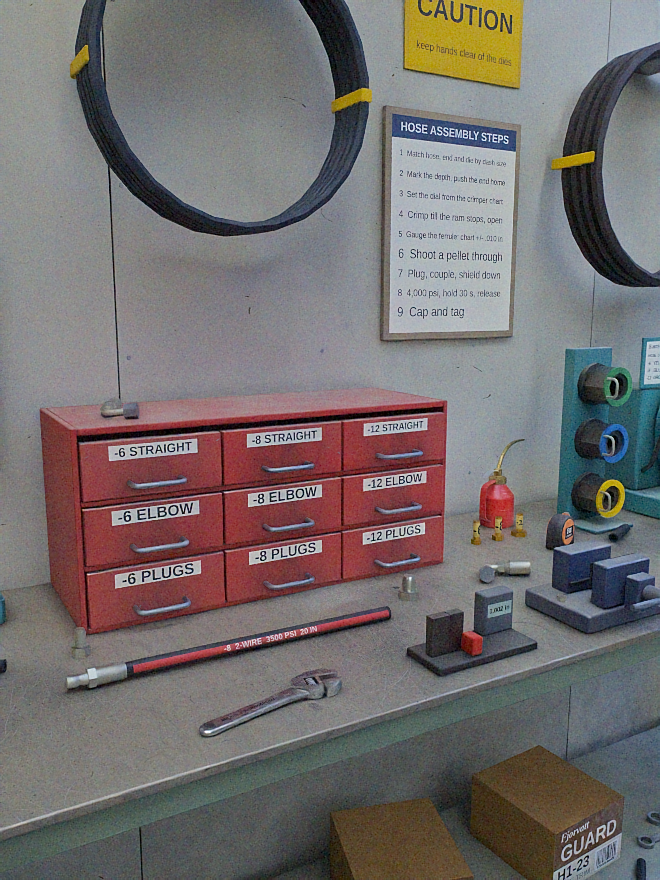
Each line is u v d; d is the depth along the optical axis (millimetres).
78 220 1360
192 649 1096
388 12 1592
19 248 1321
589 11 1850
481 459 1899
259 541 1319
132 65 1364
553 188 1879
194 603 1271
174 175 1430
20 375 1352
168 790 874
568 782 1737
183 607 1225
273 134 1511
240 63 1458
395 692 1022
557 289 1936
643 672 2344
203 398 1496
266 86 1489
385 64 1607
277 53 1490
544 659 1116
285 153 1529
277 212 1540
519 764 1804
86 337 1397
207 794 900
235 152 1479
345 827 1588
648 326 2120
